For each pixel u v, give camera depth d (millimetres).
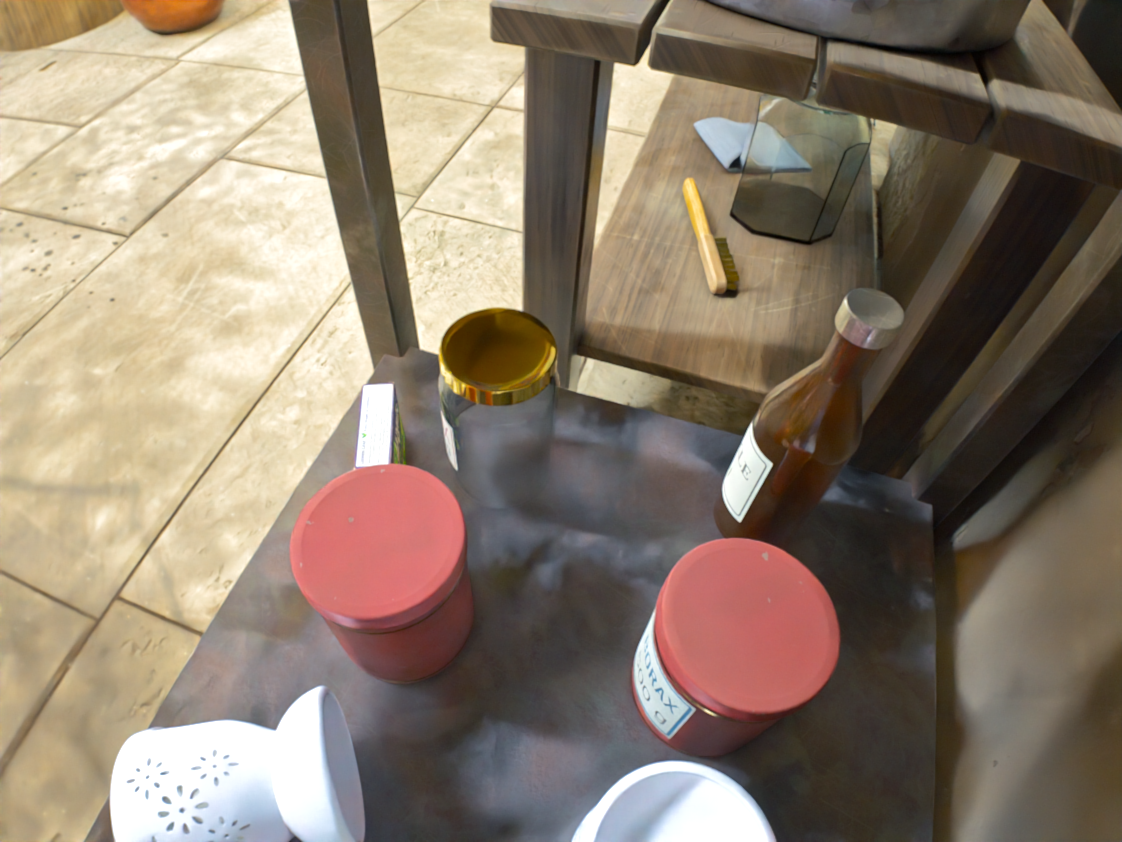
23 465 761
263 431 812
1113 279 358
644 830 326
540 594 498
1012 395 448
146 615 660
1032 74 426
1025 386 439
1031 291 552
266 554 507
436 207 1123
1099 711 336
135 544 707
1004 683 440
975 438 490
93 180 1150
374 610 351
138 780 316
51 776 552
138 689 611
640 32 420
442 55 1510
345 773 409
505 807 407
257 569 498
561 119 506
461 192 1152
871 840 399
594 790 416
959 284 503
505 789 414
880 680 467
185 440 798
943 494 549
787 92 419
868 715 451
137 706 601
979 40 423
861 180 988
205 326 921
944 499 553
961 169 796
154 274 988
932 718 450
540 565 513
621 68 1505
